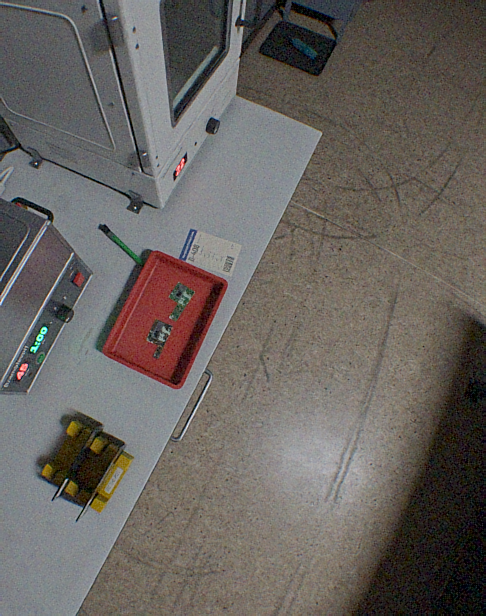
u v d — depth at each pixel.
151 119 0.476
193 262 0.702
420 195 1.741
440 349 1.568
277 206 0.729
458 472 1.445
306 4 1.846
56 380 0.654
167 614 1.329
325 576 1.361
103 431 0.635
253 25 0.547
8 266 0.452
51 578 0.576
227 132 0.769
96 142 0.575
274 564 1.376
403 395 1.524
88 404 0.645
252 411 1.514
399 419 1.502
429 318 1.600
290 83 1.894
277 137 0.767
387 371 1.548
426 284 1.636
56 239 0.506
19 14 0.353
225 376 1.546
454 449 1.468
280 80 1.898
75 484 0.583
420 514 1.410
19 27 0.376
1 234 0.462
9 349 0.512
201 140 0.716
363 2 2.093
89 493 0.580
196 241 0.711
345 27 1.867
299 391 1.531
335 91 1.886
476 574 1.151
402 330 1.587
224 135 0.767
